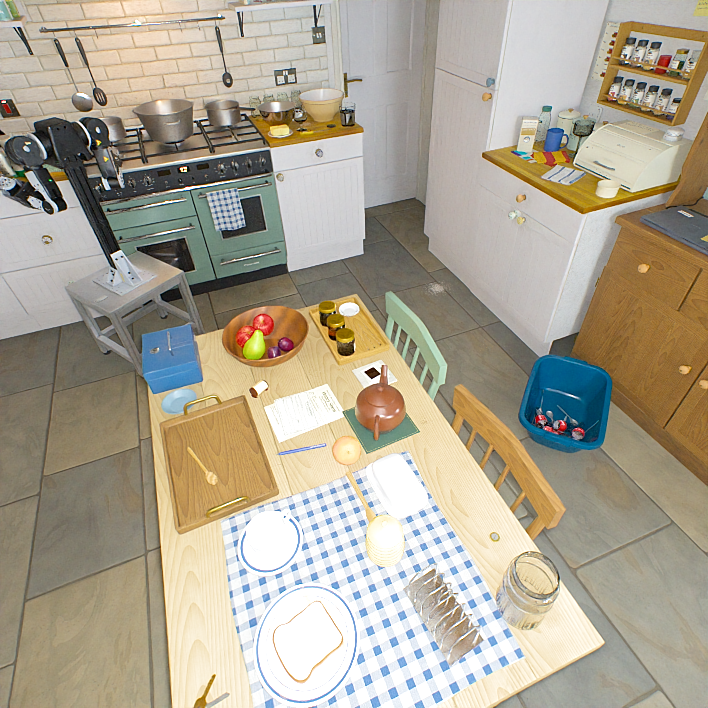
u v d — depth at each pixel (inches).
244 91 118.63
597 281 86.26
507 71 88.25
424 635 36.52
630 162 79.03
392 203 162.56
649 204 81.90
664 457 82.52
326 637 35.98
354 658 34.98
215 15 107.18
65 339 112.91
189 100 115.25
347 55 128.30
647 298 77.74
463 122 101.66
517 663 35.11
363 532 42.73
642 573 68.30
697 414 75.49
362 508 44.49
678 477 79.56
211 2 105.55
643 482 79.04
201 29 107.77
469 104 98.05
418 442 50.13
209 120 112.29
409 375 57.72
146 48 106.24
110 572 71.13
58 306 111.68
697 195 80.66
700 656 60.84
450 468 47.60
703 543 71.32
